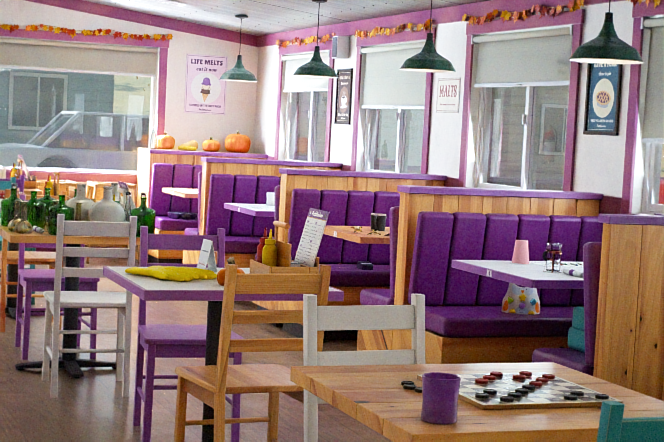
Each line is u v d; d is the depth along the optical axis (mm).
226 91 13410
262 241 5421
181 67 13231
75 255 6484
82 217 7047
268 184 10839
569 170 7797
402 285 7129
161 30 13132
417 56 8129
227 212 10777
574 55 6301
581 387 3276
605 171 7473
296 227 8859
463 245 7053
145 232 5936
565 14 7875
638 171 7215
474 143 9083
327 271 4656
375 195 9014
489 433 2788
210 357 5286
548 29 8074
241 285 4546
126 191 7194
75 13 12830
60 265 6465
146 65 13127
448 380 2822
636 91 7175
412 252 7110
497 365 3602
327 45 11580
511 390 3190
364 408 2967
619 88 7341
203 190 10870
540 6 8158
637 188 7222
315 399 3788
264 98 13262
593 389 3323
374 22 10611
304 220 8867
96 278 7543
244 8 11388
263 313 4603
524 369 3561
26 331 7442
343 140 11230
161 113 13181
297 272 5274
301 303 8606
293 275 4617
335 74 10010
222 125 13424
